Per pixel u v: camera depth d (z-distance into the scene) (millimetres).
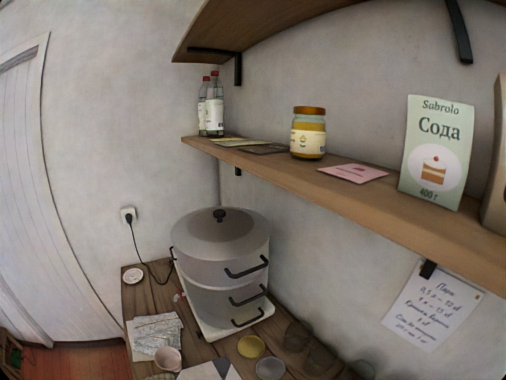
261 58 542
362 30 255
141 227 866
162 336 471
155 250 937
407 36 187
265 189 658
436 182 142
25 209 498
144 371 335
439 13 111
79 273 688
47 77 396
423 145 149
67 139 557
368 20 234
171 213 938
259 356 455
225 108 826
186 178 933
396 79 239
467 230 91
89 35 448
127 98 669
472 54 99
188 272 424
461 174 115
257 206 725
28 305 467
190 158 916
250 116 660
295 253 570
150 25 593
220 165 982
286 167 271
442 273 201
